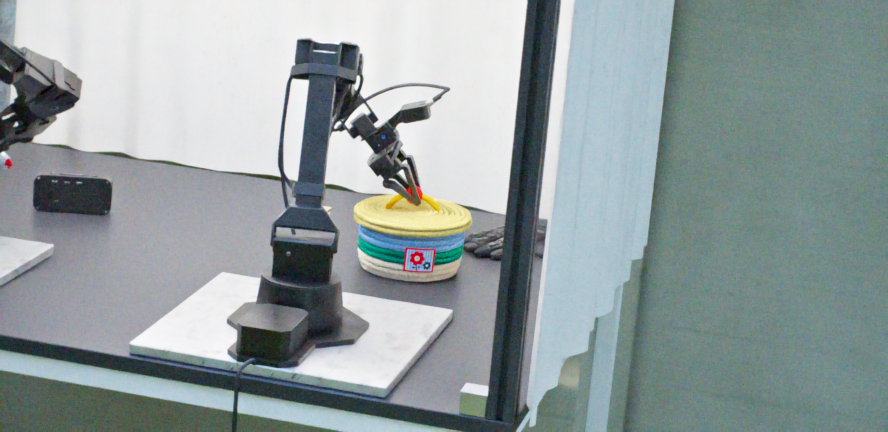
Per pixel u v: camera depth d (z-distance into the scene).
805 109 4.799
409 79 4.009
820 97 4.783
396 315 3.309
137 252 3.575
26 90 3.373
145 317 3.251
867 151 4.783
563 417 4.374
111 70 4.174
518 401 2.960
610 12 3.094
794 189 4.851
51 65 3.403
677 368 5.037
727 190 4.897
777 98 4.811
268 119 4.120
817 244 4.867
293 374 3.024
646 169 3.741
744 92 4.829
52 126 4.230
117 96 4.191
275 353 3.034
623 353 4.911
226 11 4.064
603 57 3.108
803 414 4.976
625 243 3.611
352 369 3.052
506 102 3.956
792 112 4.809
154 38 4.121
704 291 4.972
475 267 3.656
